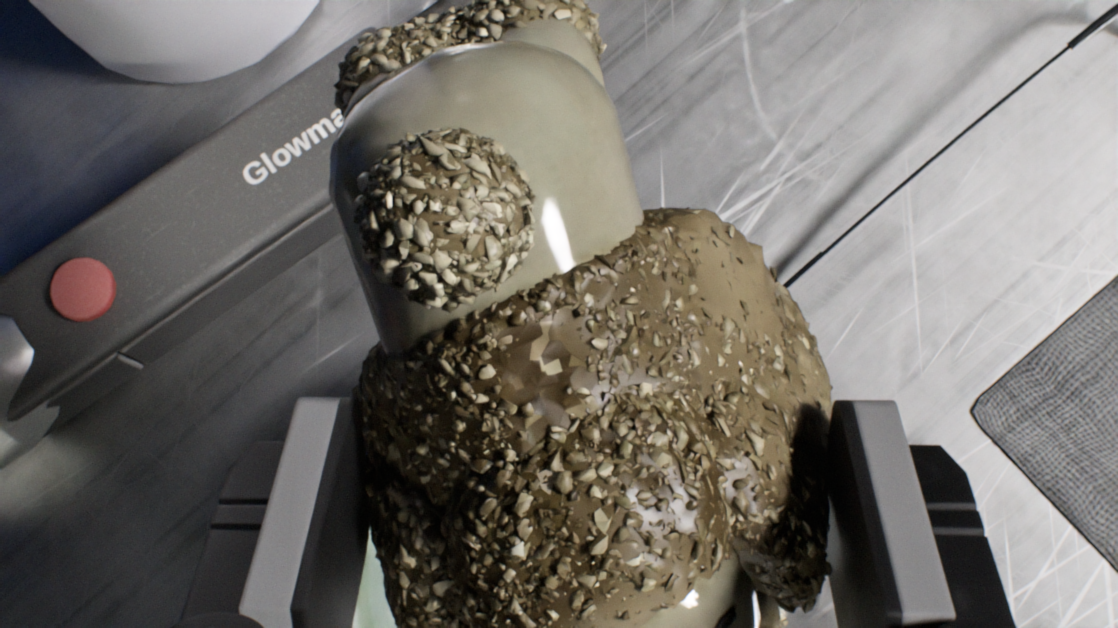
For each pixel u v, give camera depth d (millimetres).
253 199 301
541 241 156
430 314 158
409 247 138
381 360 169
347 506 169
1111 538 301
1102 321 309
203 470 318
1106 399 306
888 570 148
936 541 157
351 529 172
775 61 326
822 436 179
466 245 137
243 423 319
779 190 320
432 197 136
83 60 338
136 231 301
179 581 314
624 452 155
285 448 165
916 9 326
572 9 179
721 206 321
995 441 307
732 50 327
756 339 173
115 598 314
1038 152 318
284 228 301
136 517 317
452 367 158
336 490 162
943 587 146
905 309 314
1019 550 302
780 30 327
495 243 139
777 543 163
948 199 317
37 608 315
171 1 290
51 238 330
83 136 335
